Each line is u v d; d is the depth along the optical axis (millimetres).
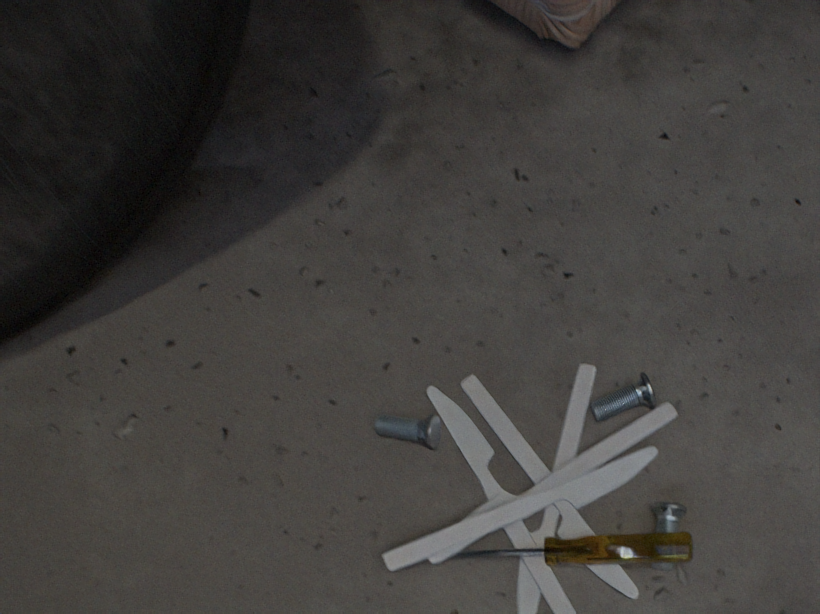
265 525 534
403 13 639
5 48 398
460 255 581
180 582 526
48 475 549
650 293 568
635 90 612
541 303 569
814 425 538
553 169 597
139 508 540
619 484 527
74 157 450
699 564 517
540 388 552
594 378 553
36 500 544
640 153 598
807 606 508
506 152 602
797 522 522
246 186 603
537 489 522
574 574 518
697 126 602
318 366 562
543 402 550
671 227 581
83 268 525
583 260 576
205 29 419
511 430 539
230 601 522
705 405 545
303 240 589
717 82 612
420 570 523
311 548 529
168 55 419
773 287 566
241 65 632
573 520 521
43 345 574
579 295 570
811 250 572
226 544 532
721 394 547
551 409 548
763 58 616
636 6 633
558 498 519
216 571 527
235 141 613
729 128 601
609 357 557
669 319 562
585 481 523
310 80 626
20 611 525
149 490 543
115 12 395
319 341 567
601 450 529
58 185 461
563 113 609
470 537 511
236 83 628
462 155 603
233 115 620
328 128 613
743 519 524
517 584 517
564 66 620
